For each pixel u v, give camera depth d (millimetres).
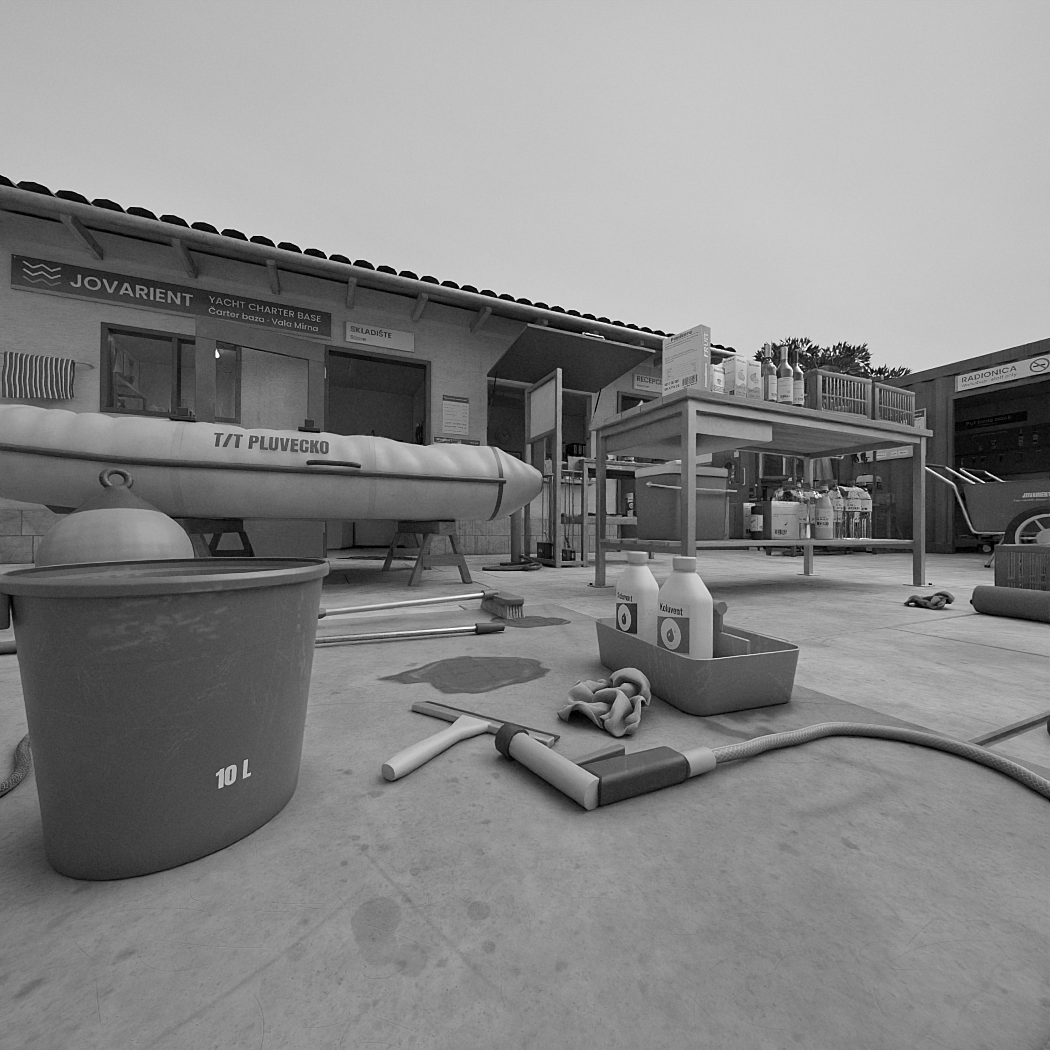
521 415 8308
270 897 361
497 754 592
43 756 374
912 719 723
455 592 2104
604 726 678
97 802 369
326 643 1151
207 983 293
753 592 2175
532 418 3912
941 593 1785
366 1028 267
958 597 2053
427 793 504
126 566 537
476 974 300
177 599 372
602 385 5462
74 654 357
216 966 304
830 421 2137
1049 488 3415
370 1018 273
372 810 473
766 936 329
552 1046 259
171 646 373
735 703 729
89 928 332
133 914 345
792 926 338
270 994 286
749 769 559
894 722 698
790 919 344
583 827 448
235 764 414
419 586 2318
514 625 1372
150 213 3517
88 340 3726
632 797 499
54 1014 274
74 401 3689
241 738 416
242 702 414
